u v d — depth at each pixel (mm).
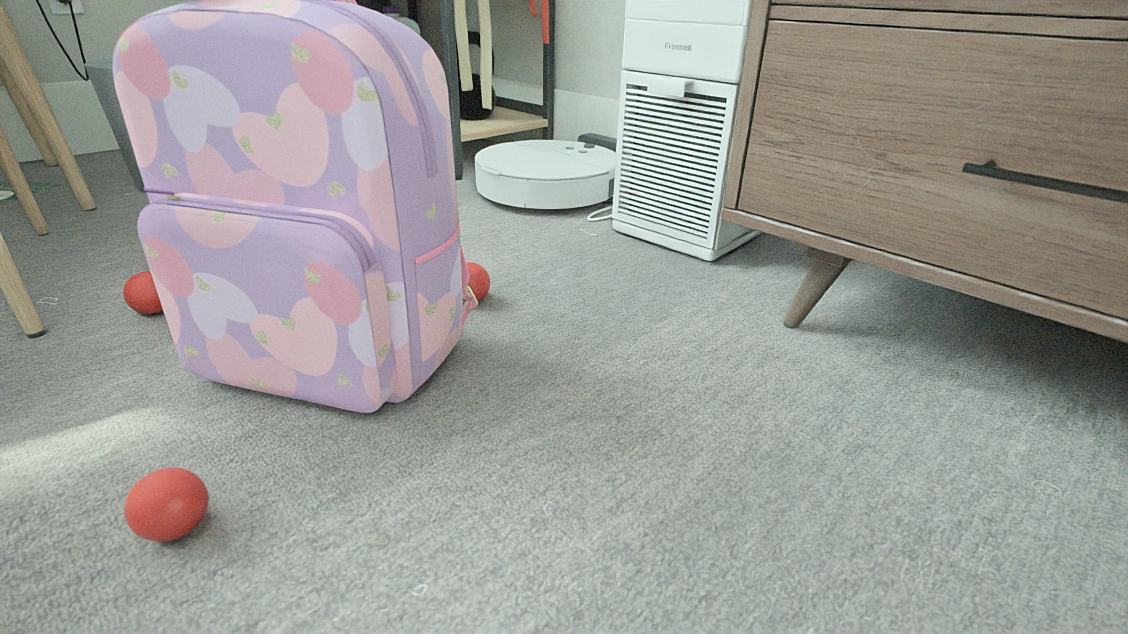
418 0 1957
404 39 610
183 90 592
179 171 640
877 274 1068
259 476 613
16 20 1504
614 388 756
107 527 553
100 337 840
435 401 726
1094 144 550
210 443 654
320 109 560
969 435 688
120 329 859
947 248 664
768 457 651
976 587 514
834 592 507
